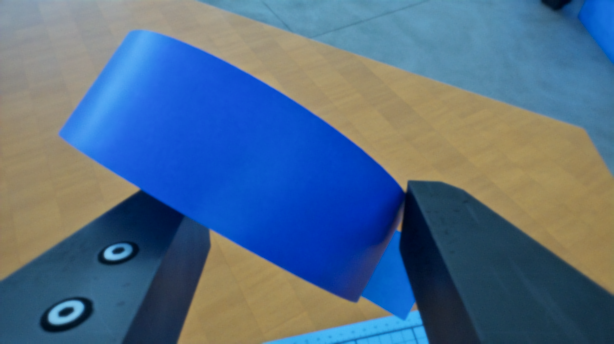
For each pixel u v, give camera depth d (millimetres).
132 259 91
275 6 2438
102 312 77
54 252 93
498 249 97
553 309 81
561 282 88
